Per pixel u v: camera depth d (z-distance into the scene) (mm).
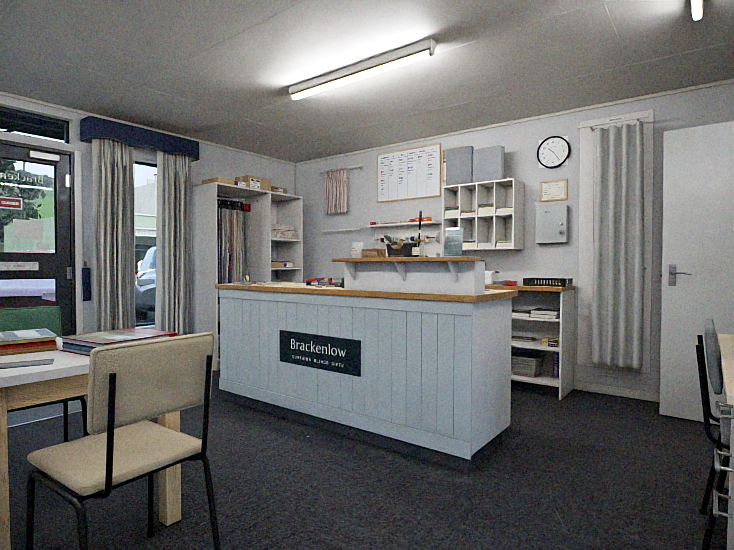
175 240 4477
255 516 1899
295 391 3041
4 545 1382
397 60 2826
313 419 2973
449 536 1761
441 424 2371
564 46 2747
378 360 2614
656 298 3509
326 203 5493
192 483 2185
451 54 2862
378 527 1822
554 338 3745
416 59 2743
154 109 3877
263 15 2415
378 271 2616
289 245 5563
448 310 2326
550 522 1856
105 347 1191
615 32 2573
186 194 4530
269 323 3191
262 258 5123
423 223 4593
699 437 2773
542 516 1901
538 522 1856
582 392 3777
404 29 2559
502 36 2632
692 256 3052
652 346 3530
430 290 2409
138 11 2370
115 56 2884
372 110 3907
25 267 3607
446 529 1808
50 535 1749
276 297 3129
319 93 3521
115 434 1540
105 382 1194
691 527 1812
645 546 1691
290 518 1886
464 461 2318
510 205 4196
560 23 2485
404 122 4233
